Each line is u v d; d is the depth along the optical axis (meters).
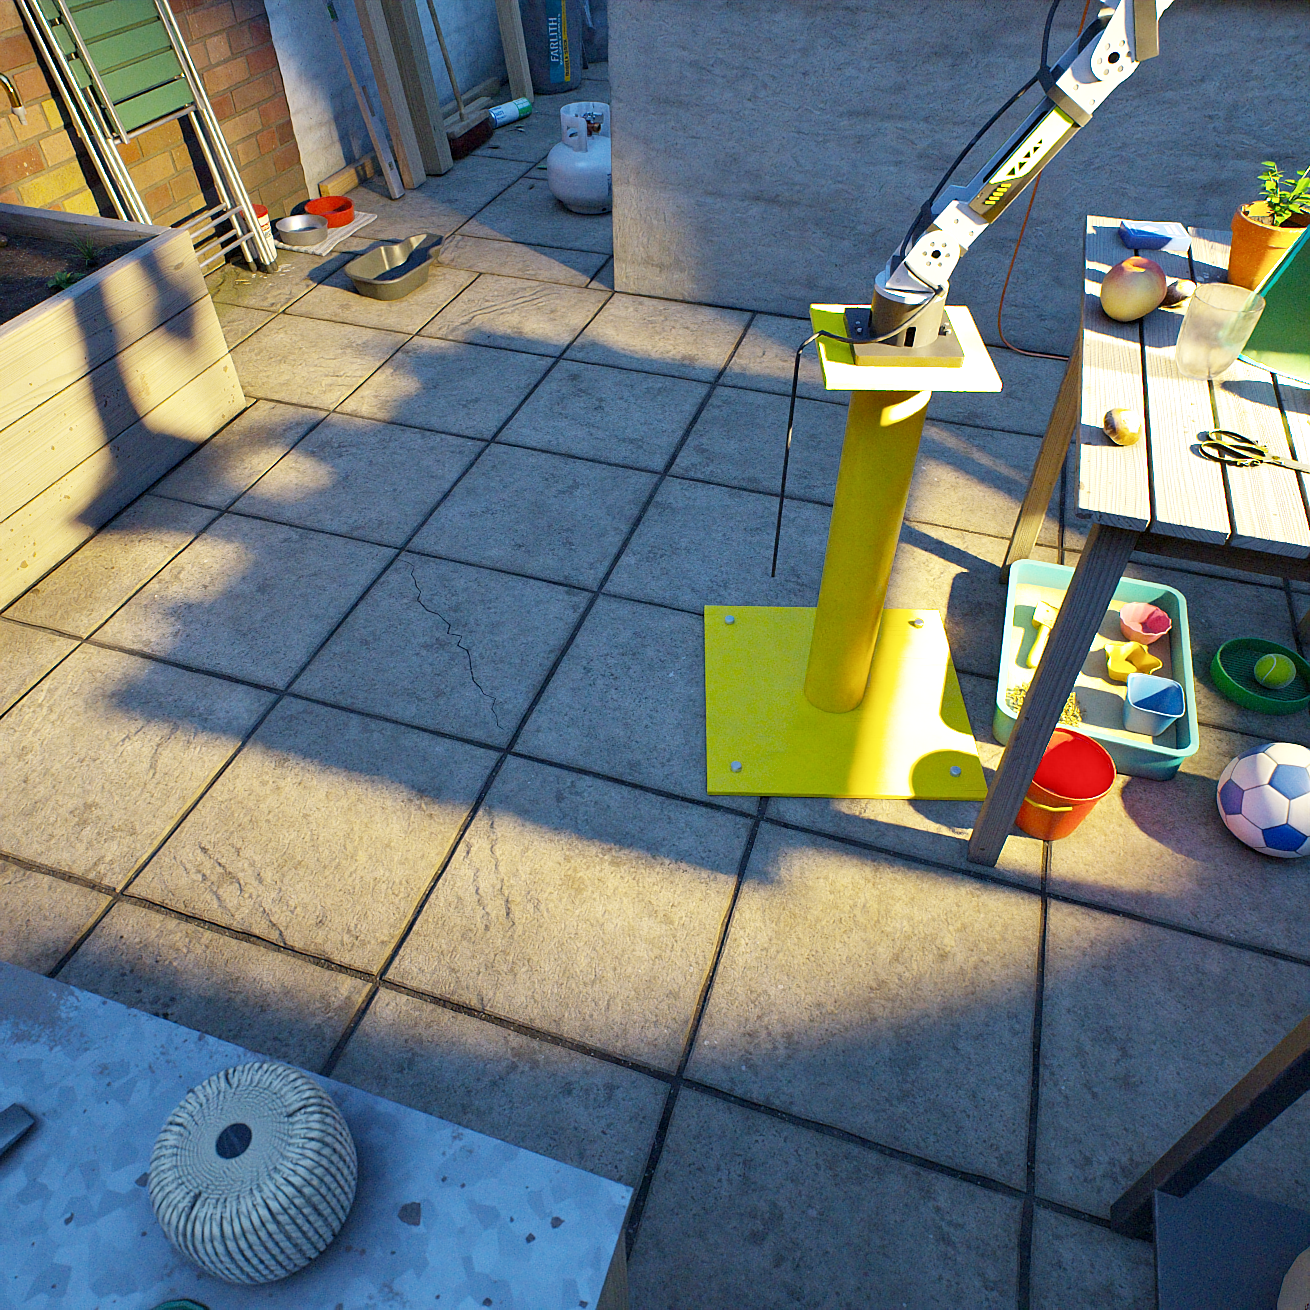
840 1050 1.353
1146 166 2.418
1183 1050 1.353
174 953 1.459
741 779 1.676
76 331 2.028
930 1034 1.370
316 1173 0.393
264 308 3.002
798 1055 1.348
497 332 2.885
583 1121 1.287
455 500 2.280
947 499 2.288
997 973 1.436
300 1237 0.395
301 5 3.320
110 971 1.438
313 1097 0.411
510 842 1.601
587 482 2.336
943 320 1.349
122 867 1.566
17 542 2.005
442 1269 0.423
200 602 2.023
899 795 1.653
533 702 1.830
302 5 3.325
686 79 2.615
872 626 1.648
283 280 3.143
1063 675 1.261
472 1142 0.460
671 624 1.976
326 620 1.982
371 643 1.935
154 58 2.675
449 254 3.296
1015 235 2.618
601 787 1.681
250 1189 0.381
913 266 1.231
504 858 1.578
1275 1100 0.899
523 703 1.819
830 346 1.326
